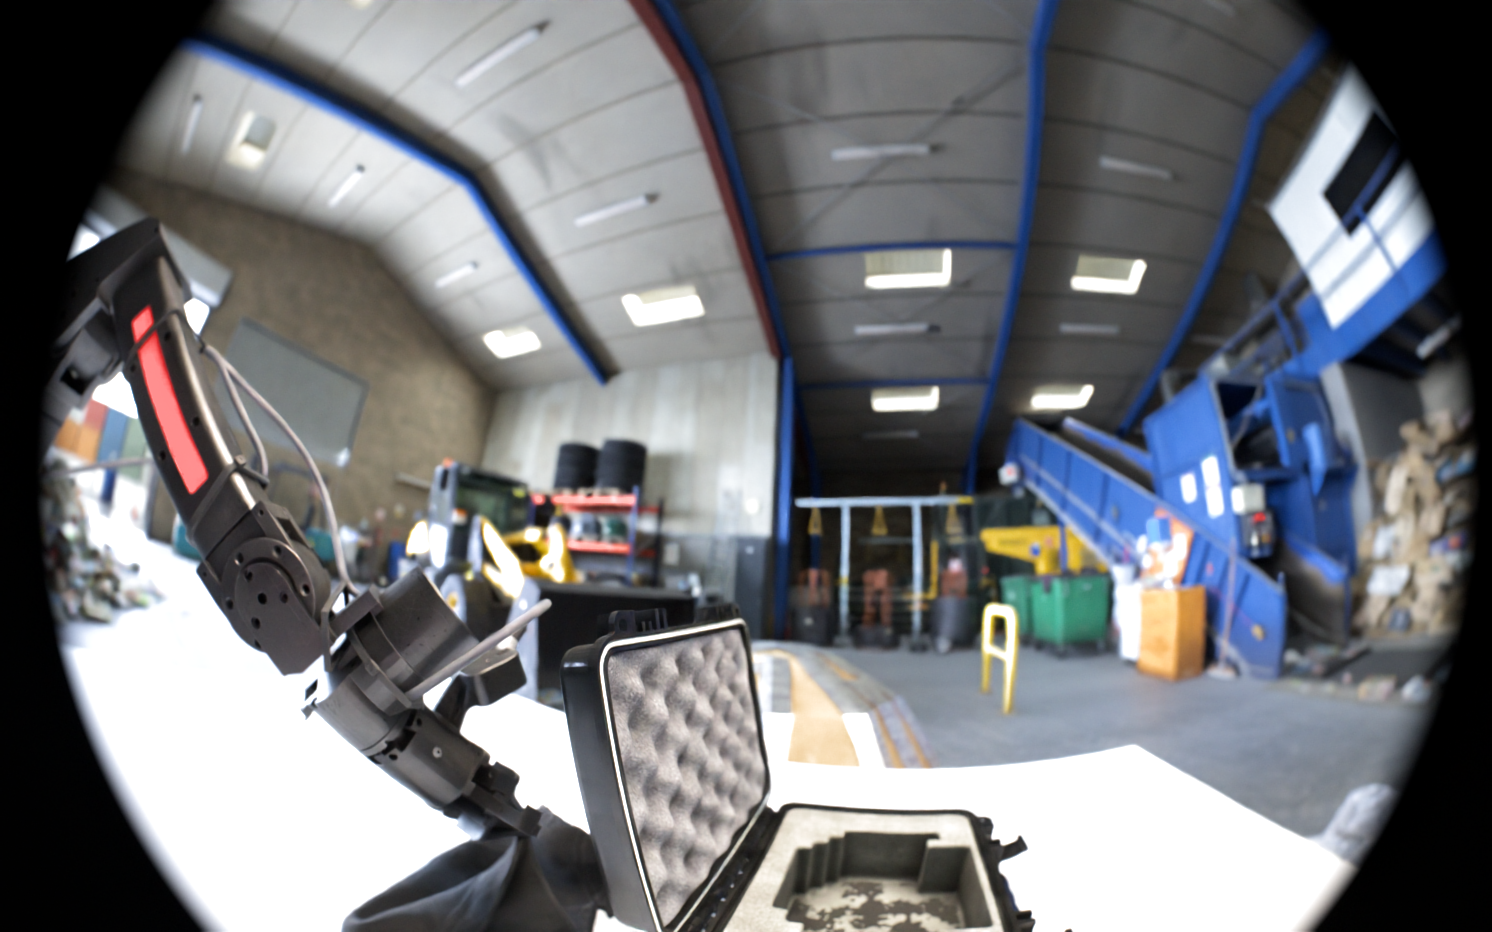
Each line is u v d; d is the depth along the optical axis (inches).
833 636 300.67
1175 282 225.49
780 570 325.10
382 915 3.61
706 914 6.20
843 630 300.33
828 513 544.02
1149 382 319.80
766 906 6.82
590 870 8.68
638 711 7.92
